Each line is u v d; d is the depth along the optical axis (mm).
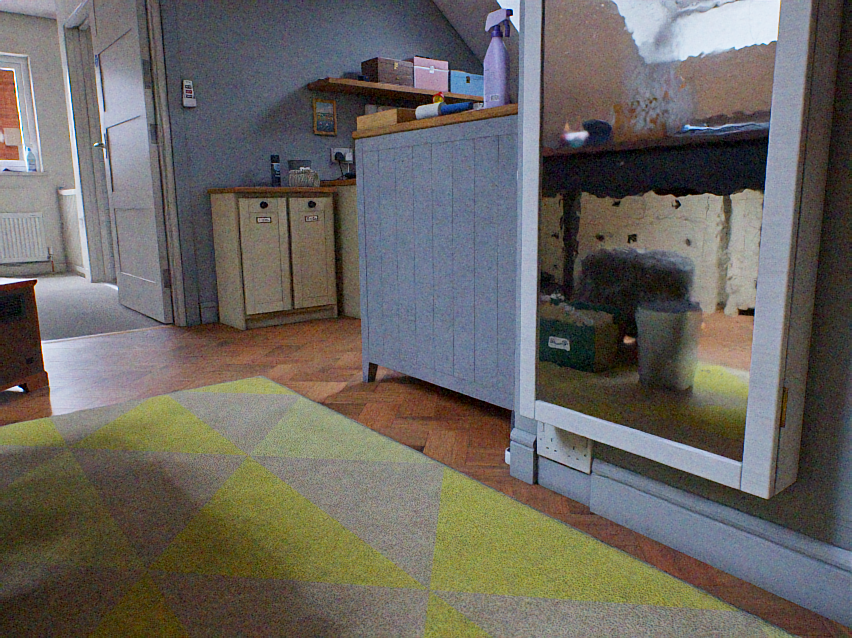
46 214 5976
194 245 3317
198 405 2005
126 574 1095
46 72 5829
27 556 1155
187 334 3125
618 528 1238
